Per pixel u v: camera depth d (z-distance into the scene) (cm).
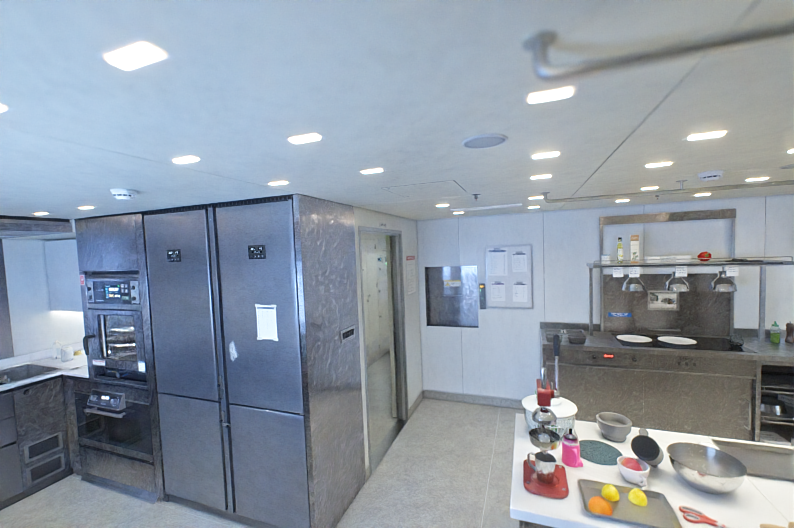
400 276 370.9
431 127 100.9
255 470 228.2
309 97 78.4
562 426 189.1
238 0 47.8
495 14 52.8
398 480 280.0
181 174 145.3
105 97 74.5
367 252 562.8
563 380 320.7
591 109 92.1
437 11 51.7
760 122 108.1
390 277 375.5
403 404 377.9
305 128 97.7
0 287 312.8
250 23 52.7
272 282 213.2
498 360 398.7
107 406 270.6
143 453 266.7
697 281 327.2
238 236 220.2
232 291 224.9
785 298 308.1
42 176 139.5
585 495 136.6
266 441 223.2
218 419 236.8
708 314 325.9
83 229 274.2
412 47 60.6
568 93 80.7
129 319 297.8
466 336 409.8
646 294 342.1
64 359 324.6
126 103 77.8
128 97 75.0
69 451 301.1
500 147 124.2
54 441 294.0
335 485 236.0
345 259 254.4
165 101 77.6
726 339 312.7
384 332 624.5
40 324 338.3
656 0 51.2
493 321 397.8
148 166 130.8
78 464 297.7
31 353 330.8
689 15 54.9
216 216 225.6
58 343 338.2
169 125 91.6
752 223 312.6
